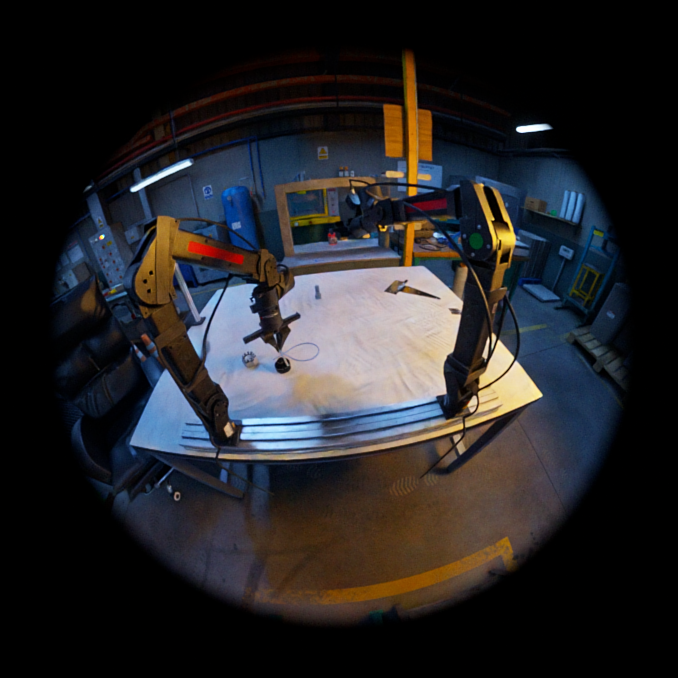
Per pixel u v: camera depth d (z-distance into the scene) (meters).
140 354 1.619
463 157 2.818
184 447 0.399
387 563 0.625
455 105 2.238
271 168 2.806
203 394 0.323
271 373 0.621
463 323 0.330
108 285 3.303
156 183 2.390
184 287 0.757
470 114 2.326
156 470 0.648
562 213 1.829
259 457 0.414
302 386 0.578
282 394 0.558
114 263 2.747
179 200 2.754
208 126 1.959
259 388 0.576
